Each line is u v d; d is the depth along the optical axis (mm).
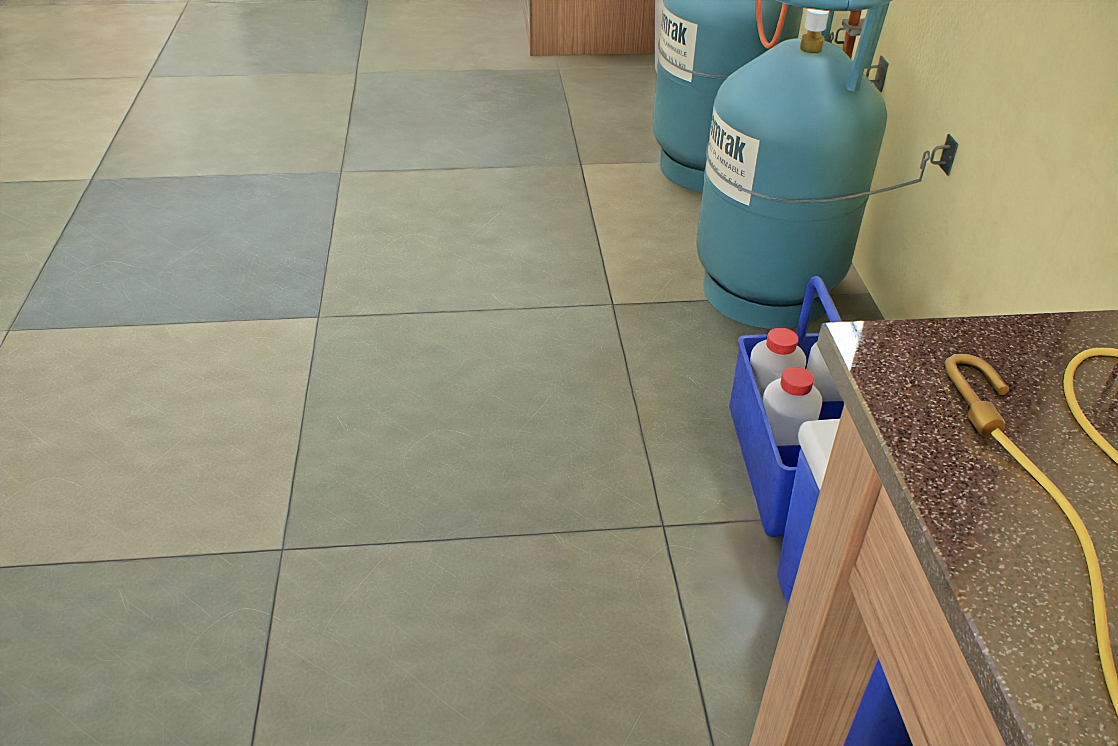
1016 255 1495
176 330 1923
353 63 2919
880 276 2000
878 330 647
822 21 1670
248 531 1537
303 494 1598
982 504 530
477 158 2481
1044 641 464
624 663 1367
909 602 609
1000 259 1541
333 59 2939
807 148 1674
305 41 3041
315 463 1652
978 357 617
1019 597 483
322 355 1871
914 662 606
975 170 1604
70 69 2852
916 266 1835
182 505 1576
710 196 1863
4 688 1321
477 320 1964
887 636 646
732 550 1524
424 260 2125
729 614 1432
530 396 1792
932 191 1757
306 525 1548
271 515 1563
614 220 2264
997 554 504
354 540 1526
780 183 1725
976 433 573
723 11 2076
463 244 2176
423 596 1448
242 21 3158
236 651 1371
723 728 1294
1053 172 1390
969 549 506
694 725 1296
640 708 1314
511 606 1437
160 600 1434
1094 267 1308
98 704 1305
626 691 1333
